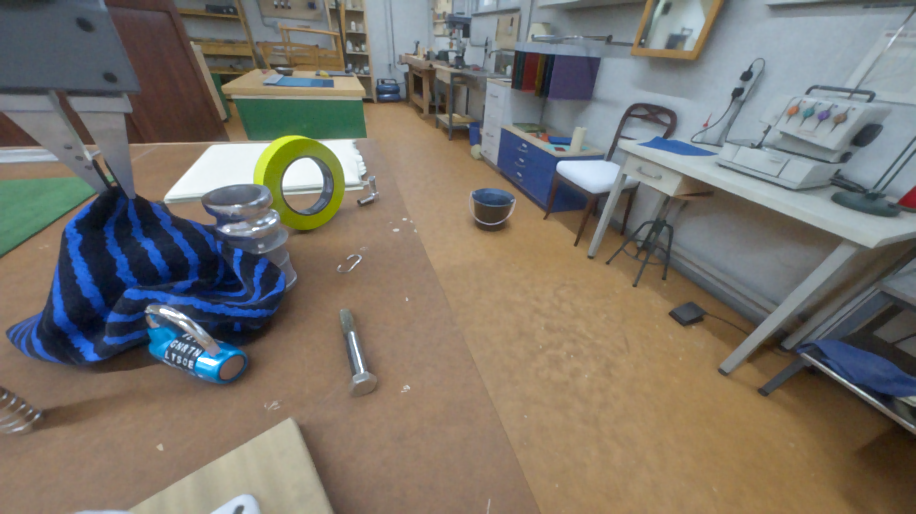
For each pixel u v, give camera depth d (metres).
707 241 1.791
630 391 1.258
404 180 2.974
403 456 0.208
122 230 0.254
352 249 0.405
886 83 1.113
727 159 1.289
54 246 0.372
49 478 0.187
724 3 1.529
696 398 1.250
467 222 2.357
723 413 1.204
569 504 0.933
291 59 3.883
